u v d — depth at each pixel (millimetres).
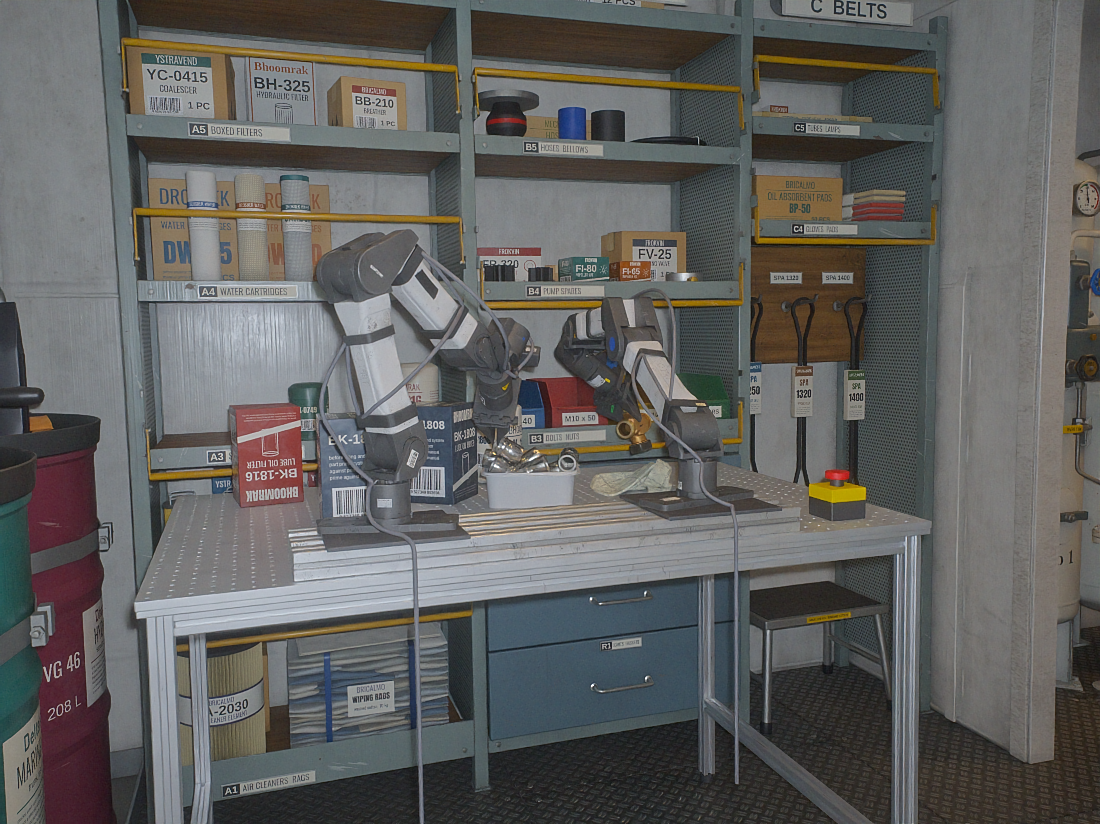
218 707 2080
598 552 1356
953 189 2529
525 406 2397
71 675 1883
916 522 1529
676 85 2267
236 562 1335
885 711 2694
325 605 1243
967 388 2507
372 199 2478
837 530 1479
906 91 2642
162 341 2345
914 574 1550
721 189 2477
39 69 2214
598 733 2359
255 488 1749
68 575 1871
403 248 1277
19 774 1359
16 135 2210
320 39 2353
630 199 2711
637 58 2555
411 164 2346
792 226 2411
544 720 2289
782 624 2561
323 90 2416
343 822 2137
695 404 1511
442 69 2086
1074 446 2711
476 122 2549
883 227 2501
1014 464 2369
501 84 2562
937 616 2662
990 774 2325
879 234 2499
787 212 2439
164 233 2169
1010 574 2399
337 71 2423
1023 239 2312
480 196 2570
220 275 2042
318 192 2274
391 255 1261
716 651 2428
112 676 2376
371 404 1302
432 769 2378
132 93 1942
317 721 2195
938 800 2201
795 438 2959
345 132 2039
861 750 2453
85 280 2279
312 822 2140
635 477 1833
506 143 2155
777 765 1967
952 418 2498
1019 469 2344
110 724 2384
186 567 1313
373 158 2257
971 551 2524
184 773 2048
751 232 2378
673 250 2546
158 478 1953
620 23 2218
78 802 1910
